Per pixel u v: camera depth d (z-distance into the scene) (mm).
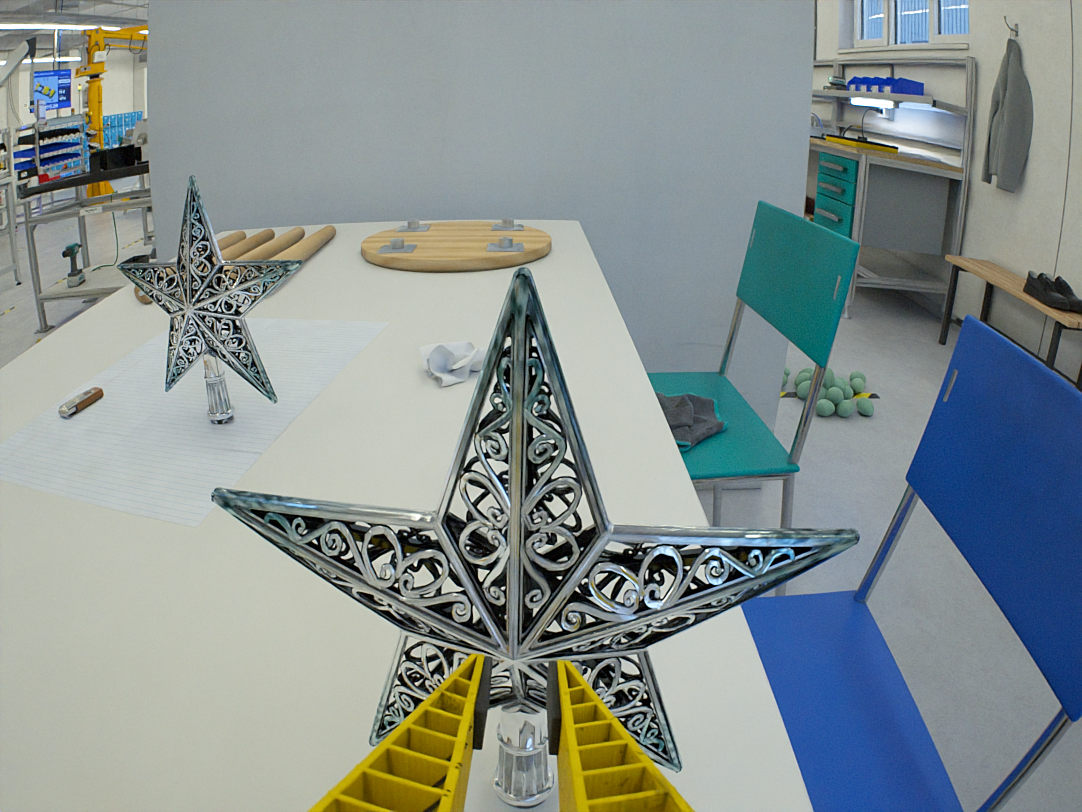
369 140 1415
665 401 1200
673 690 302
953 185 3204
